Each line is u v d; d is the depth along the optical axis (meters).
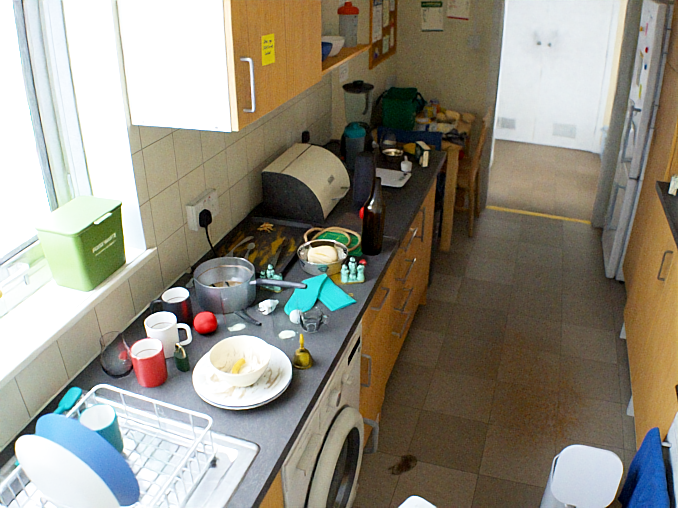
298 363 1.477
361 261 1.903
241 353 1.465
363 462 2.354
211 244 1.941
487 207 4.480
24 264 1.419
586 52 5.240
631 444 2.376
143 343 1.434
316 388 1.420
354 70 3.251
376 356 2.151
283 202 2.207
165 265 1.788
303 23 1.671
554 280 3.560
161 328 1.552
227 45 1.318
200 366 1.446
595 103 5.437
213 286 1.799
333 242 1.969
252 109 1.410
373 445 1.901
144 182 1.615
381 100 3.912
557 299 3.376
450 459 2.358
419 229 2.720
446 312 3.278
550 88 5.523
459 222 4.262
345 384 1.737
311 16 1.717
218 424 1.312
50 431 0.999
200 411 1.348
